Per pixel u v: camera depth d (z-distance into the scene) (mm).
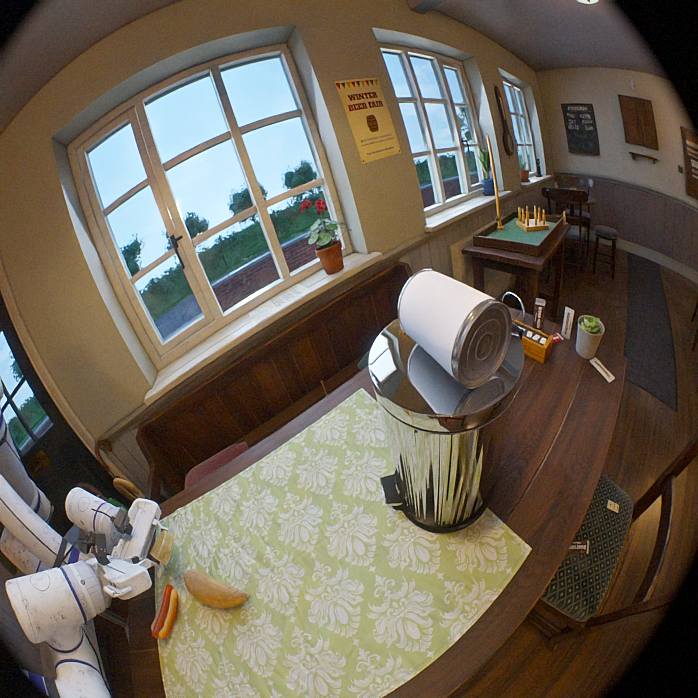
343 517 434
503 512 311
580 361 427
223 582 372
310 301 1145
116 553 326
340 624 273
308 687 190
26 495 311
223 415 1087
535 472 328
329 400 724
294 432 670
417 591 279
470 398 208
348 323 1250
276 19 625
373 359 312
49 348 628
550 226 1166
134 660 188
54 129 362
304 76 875
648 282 1003
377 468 496
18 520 160
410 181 1214
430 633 217
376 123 1019
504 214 1744
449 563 293
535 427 392
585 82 898
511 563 240
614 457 584
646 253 1169
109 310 765
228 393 1068
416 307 246
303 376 1223
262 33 659
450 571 282
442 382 238
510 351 226
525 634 361
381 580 315
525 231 1227
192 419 1019
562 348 489
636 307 988
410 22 837
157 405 950
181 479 1018
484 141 1557
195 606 326
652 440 423
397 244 1301
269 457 625
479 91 1291
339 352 1279
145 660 198
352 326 1267
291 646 254
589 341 393
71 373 714
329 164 1131
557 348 499
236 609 321
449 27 926
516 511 299
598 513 293
